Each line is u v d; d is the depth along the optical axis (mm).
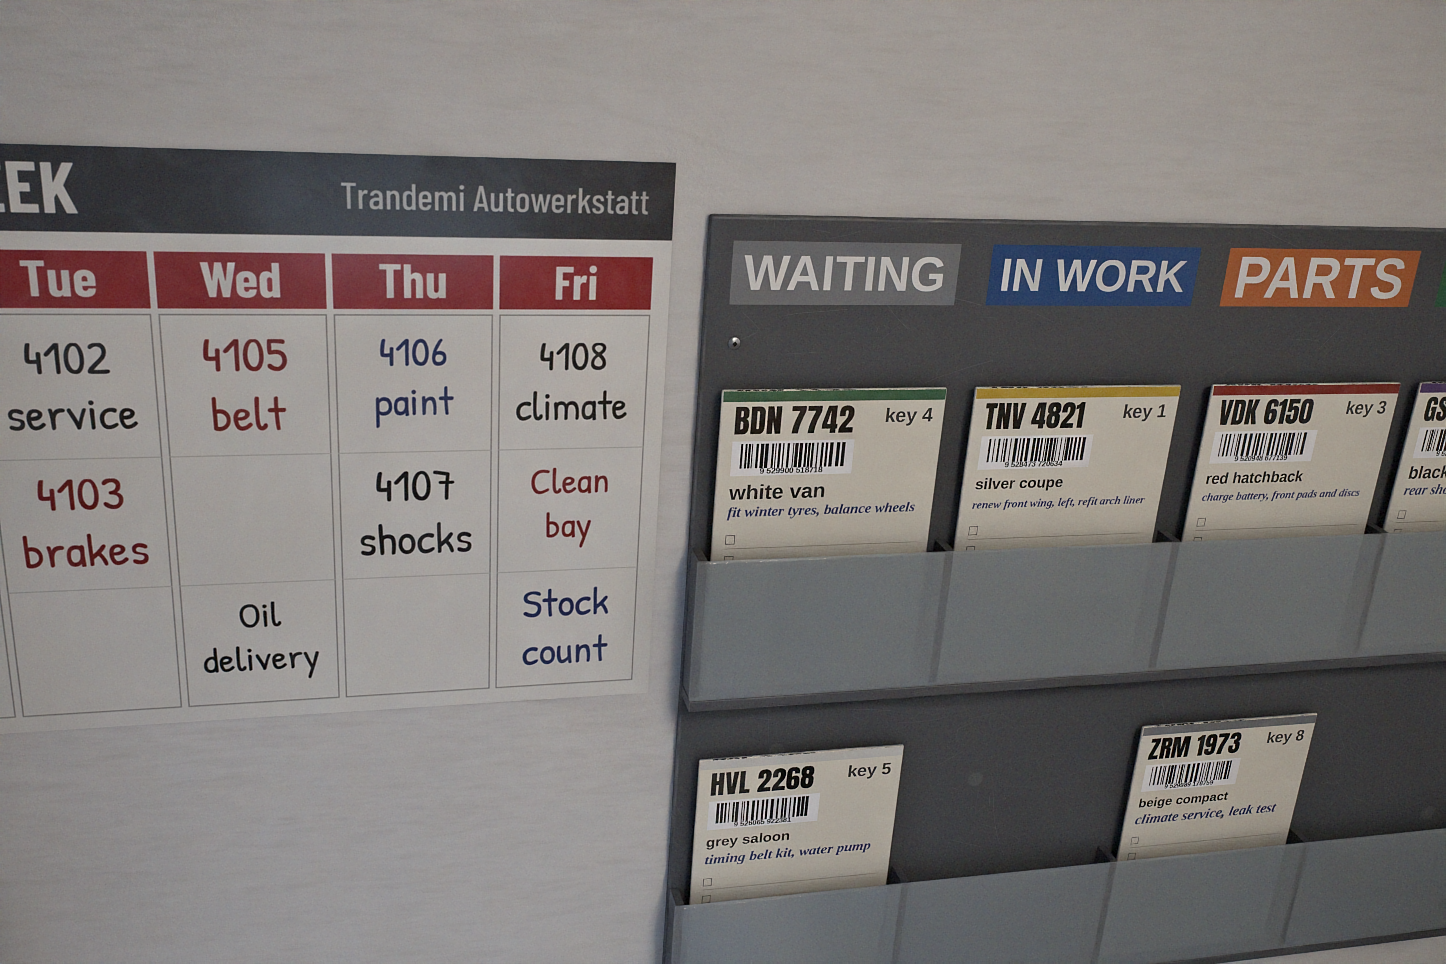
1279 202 965
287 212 814
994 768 1074
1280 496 1033
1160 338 972
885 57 865
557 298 869
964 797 1077
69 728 895
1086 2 882
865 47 860
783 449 925
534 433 897
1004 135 901
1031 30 881
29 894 932
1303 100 942
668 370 905
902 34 862
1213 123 932
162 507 858
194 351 829
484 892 1015
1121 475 994
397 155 817
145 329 818
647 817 1025
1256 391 995
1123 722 1087
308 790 953
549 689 966
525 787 992
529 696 964
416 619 924
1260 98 934
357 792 962
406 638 927
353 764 954
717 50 840
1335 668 1118
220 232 809
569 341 881
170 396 835
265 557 885
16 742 892
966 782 1072
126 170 785
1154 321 967
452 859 999
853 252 897
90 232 793
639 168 852
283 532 882
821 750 1020
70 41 758
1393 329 1015
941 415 943
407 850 988
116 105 774
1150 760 1095
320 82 795
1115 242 938
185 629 889
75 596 865
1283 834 1157
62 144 775
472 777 979
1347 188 974
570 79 826
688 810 1022
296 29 782
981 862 1104
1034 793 1092
